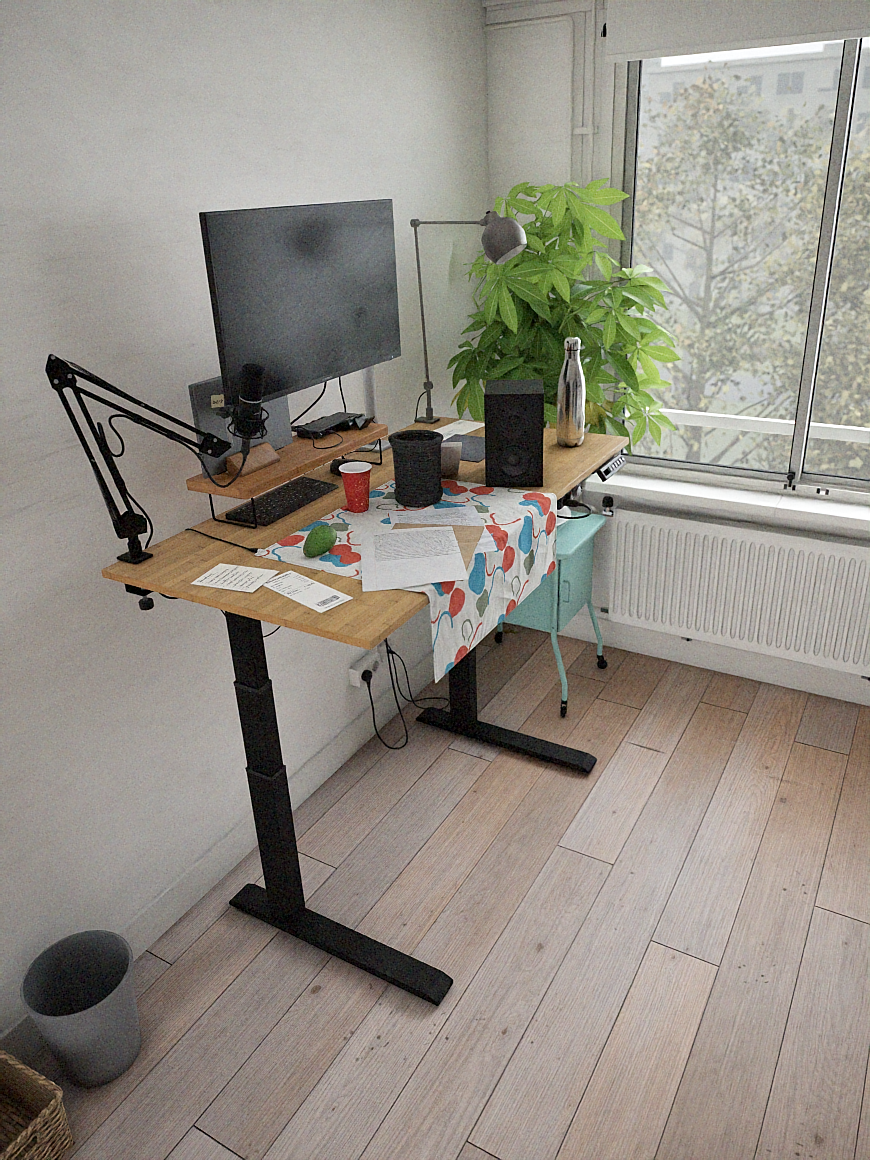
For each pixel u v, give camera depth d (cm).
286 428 218.1
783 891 235.7
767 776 280.8
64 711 191.3
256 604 163.6
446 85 278.9
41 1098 179.4
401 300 278.7
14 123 157.3
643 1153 173.6
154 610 209.5
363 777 289.2
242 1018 206.3
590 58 278.0
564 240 272.2
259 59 206.7
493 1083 188.8
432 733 310.7
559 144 296.5
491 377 289.0
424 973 212.0
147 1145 179.0
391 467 238.8
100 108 172.1
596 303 262.9
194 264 200.9
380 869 249.9
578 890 239.4
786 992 206.5
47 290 169.4
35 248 165.5
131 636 204.5
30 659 181.2
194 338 205.0
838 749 292.1
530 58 290.6
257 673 196.5
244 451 188.4
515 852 254.0
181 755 226.8
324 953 223.1
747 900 233.4
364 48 239.9
